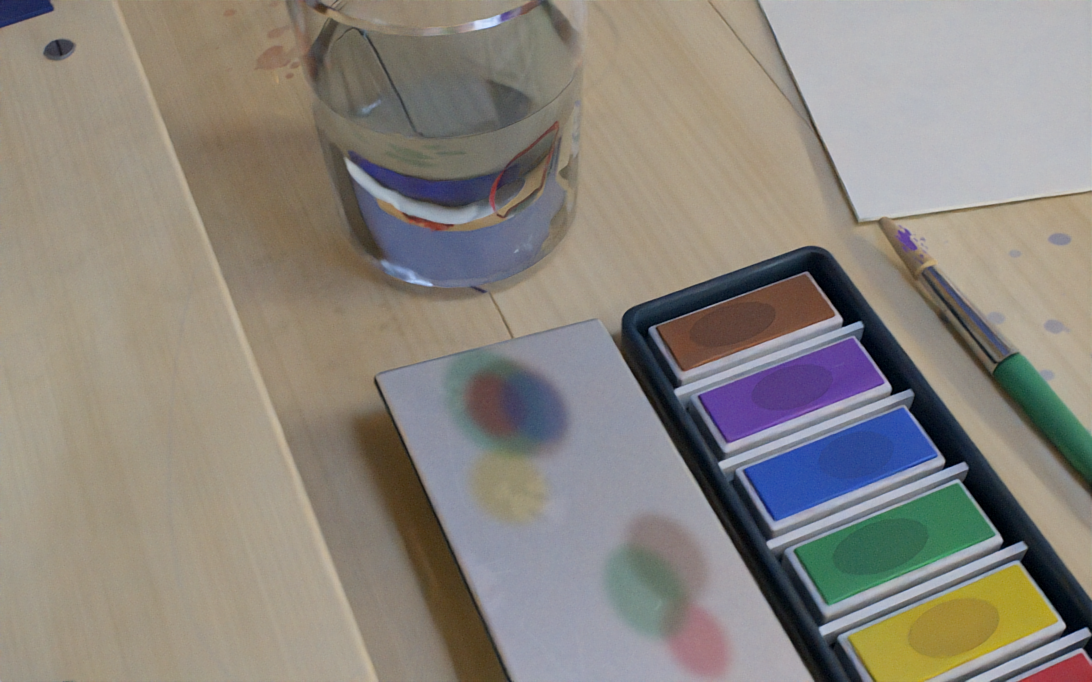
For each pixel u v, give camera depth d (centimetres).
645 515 32.2
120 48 30.2
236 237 40.4
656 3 46.5
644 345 35.7
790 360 35.6
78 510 23.1
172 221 27.1
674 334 36.2
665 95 43.7
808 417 34.7
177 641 21.6
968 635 30.8
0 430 24.1
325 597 22.0
